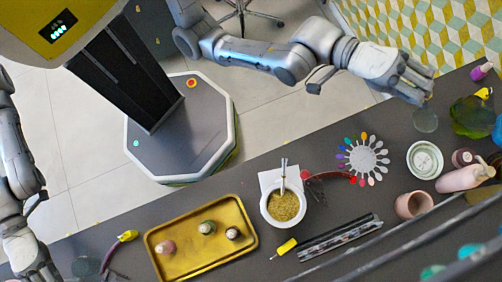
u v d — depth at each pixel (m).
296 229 0.701
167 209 0.725
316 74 1.743
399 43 1.346
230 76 1.762
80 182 1.631
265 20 1.857
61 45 0.536
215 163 1.397
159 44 1.602
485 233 0.330
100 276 0.677
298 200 0.624
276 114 1.688
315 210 0.711
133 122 1.435
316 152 0.748
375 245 0.460
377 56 0.493
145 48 1.018
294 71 0.550
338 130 0.760
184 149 1.388
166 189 1.603
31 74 1.842
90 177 1.637
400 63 0.466
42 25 0.478
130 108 1.168
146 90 1.181
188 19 0.697
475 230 0.332
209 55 0.734
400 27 1.286
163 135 1.410
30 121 1.749
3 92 0.703
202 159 1.372
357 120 0.765
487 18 0.843
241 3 1.684
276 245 0.694
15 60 0.498
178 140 1.401
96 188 1.619
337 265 0.455
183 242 0.699
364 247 0.453
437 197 0.704
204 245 0.696
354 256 0.457
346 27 1.758
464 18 0.928
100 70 0.909
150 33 1.493
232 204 0.719
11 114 0.693
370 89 1.706
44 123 1.740
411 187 0.714
